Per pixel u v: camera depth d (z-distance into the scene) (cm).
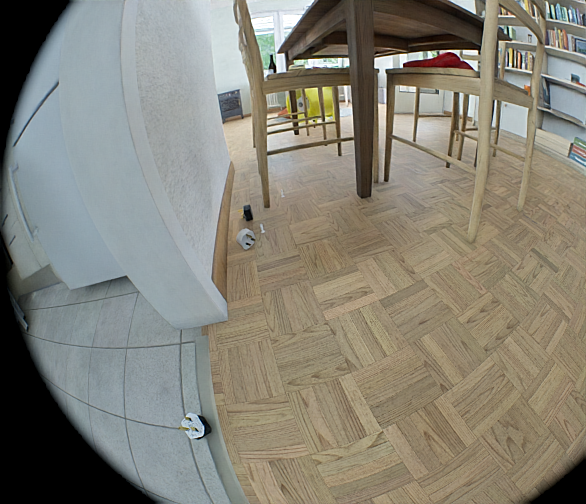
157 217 23.3
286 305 43.0
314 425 22.1
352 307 42.2
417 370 29.4
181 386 23.8
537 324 30.1
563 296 33.0
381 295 44.3
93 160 14.4
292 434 20.4
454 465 12.3
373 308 41.7
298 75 57.2
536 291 37.3
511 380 22.5
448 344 32.6
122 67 11.9
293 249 58.0
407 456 16.1
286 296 45.0
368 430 21.2
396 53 128.0
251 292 45.7
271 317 40.3
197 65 51.6
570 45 71.0
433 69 47.5
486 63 33.0
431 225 63.7
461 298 41.0
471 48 75.2
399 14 47.0
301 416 23.4
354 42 48.9
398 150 126.4
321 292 45.8
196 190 45.3
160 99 26.8
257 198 83.8
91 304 31.2
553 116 131.5
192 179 43.5
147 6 12.3
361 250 56.6
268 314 40.9
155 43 20.3
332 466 15.6
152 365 25.2
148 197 21.4
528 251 49.1
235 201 82.9
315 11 58.1
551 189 81.5
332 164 109.9
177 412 18.5
